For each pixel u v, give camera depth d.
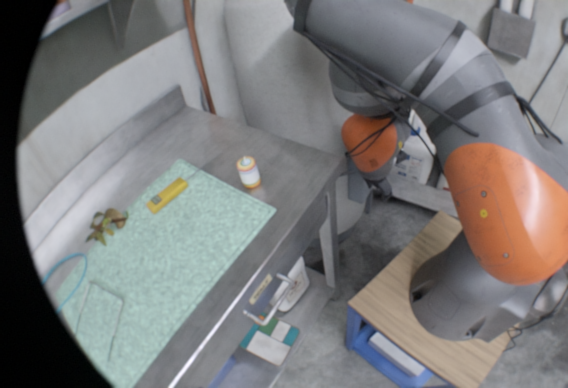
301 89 0.778
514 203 0.250
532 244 0.238
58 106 0.435
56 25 0.246
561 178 0.248
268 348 0.894
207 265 0.445
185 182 0.568
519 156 0.256
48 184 0.444
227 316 0.388
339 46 0.354
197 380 0.360
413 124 1.350
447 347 0.485
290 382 0.933
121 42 0.547
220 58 0.937
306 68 0.736
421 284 0.554
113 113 0.613
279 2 0.612
